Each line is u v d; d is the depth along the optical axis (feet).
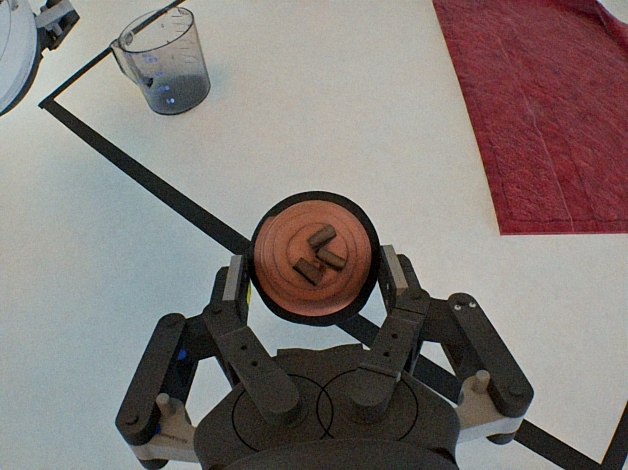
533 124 1.117
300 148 1.125
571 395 0.760
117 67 1.388
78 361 0.858
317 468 0.268
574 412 0.741
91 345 0.877
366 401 0.384
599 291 0.869
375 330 0.868
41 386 0.826
